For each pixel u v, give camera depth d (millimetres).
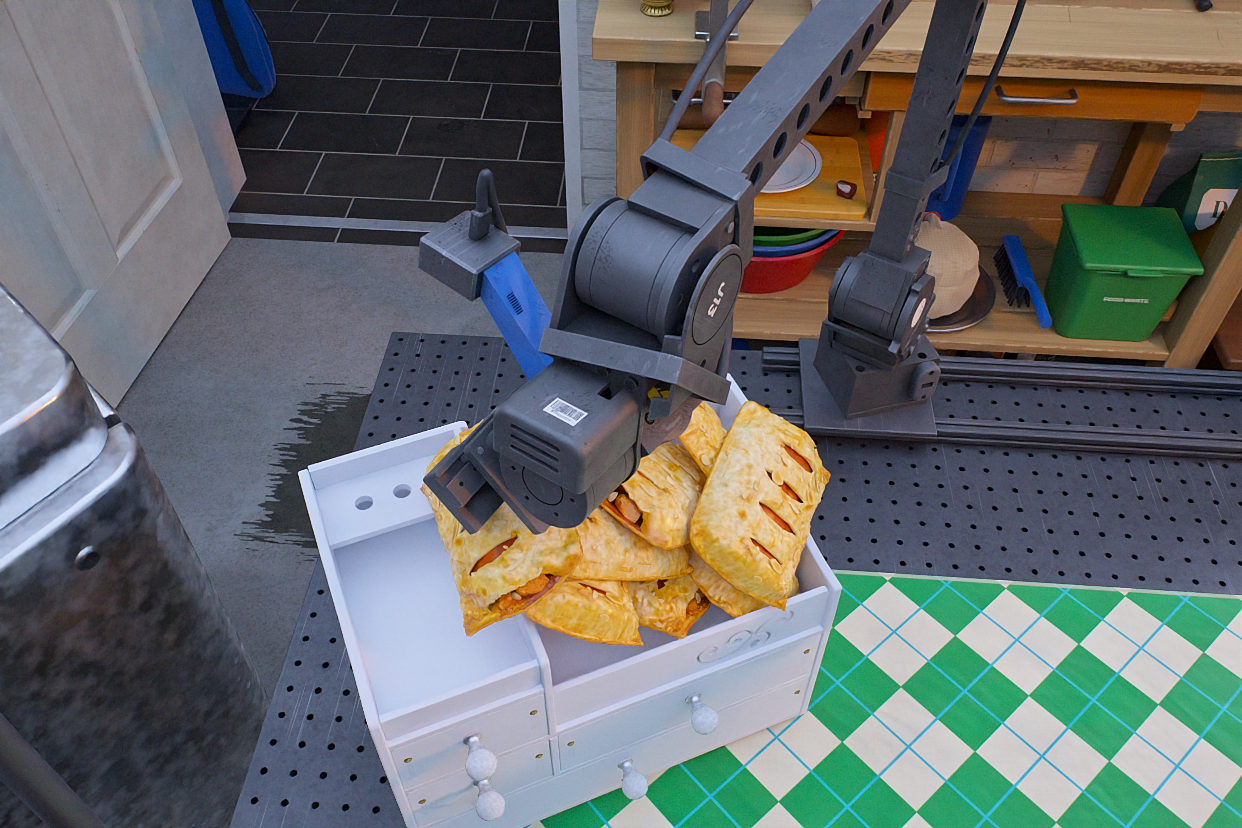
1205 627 956
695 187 517
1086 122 2183
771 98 568
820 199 1800
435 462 702
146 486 972
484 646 698
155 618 1047
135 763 1121
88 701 1019
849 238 2189
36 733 983
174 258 2332
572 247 512
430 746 670
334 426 2156
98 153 2027
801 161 1861
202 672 1149
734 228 523
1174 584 989
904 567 1002
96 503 918
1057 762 868
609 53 1507
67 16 1891
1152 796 848
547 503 537
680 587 744
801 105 571
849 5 609
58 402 877
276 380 2248
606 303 516
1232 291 1827
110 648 1011
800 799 846
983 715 896
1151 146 2135
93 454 933
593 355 514
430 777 700
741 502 711
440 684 679
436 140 2893
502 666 688
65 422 891
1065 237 1935
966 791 851
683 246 494
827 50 587
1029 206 2266
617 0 1567
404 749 659
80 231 1994
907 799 846
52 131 1881
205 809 1270
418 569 740
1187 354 1942
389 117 2974
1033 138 2220
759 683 808
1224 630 954
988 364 1170
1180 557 1011
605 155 2333
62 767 1033
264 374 2260
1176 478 1079
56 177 1907
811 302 2058
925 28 1508
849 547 1018
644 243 498
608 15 1534
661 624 729
